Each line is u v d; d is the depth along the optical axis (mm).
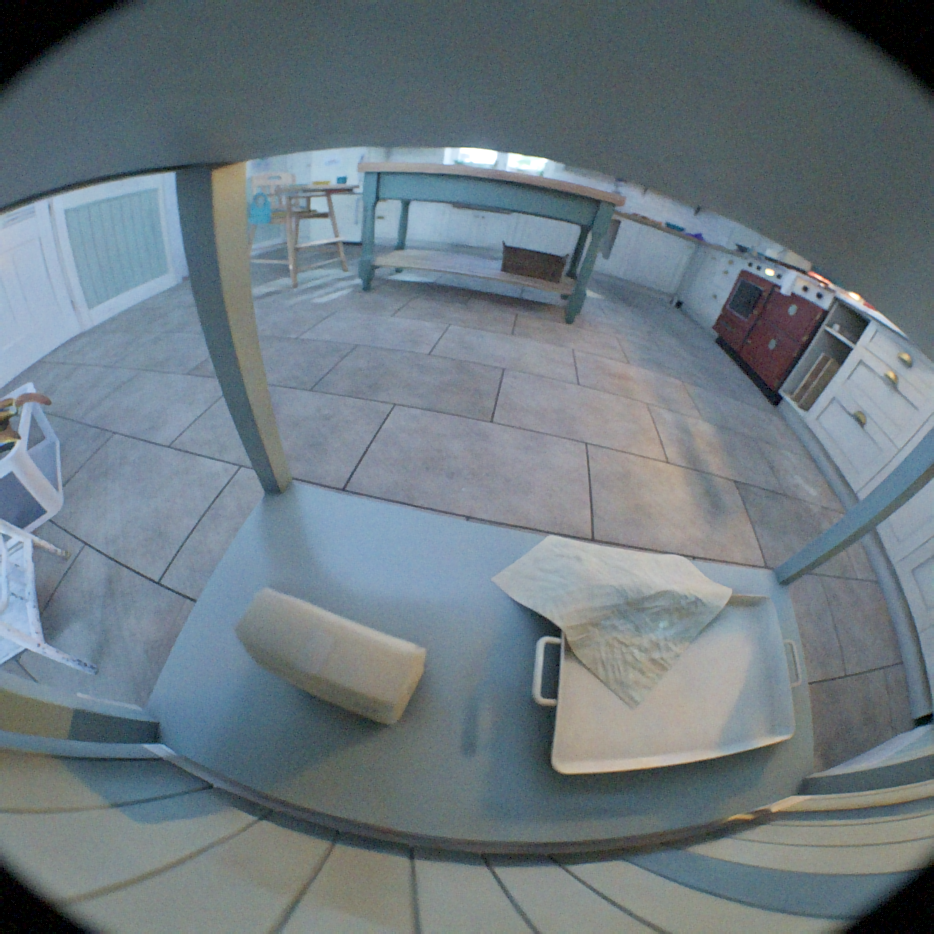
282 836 195
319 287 1999
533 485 949
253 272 2321
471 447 1024
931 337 108
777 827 181
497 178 1315
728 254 2141
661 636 450
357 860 187
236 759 261
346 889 123
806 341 1369
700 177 108
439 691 376
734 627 464
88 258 1208
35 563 496
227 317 305
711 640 447
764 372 1736
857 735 399
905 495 296
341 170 2555
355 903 104
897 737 322
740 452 1253
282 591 438
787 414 1625
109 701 317
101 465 766
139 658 458
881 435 892
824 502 1119
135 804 125
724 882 96
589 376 1467
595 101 58
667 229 2597
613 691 387
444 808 264
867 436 979
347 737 315
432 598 468
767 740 300
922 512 644
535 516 874
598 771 284
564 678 399
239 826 181
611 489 979
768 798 234
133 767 191
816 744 419
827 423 1246
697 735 333
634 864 195
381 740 319
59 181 57
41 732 96
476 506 873
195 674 324
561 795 282
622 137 88
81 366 1148
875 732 384
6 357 919
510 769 308
